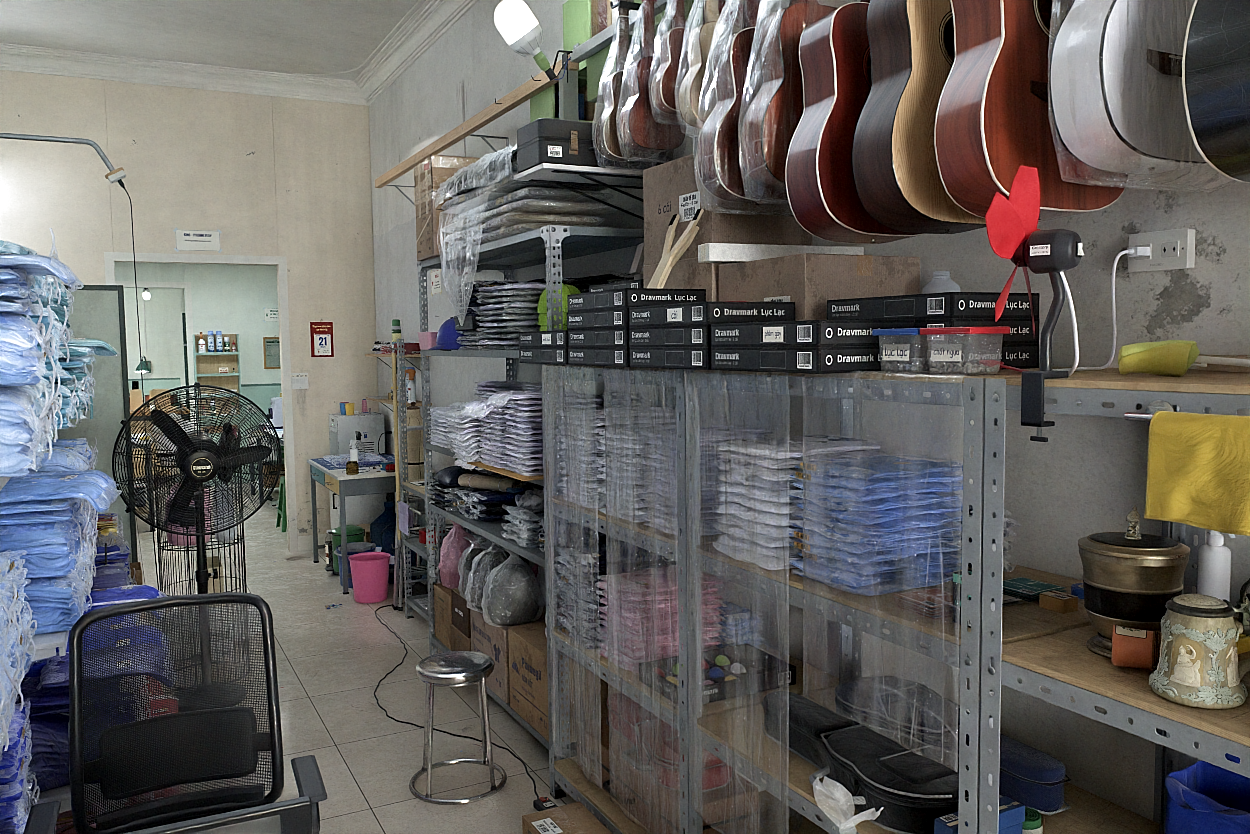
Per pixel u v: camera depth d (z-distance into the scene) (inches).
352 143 295.66
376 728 158.73
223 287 401.84
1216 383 51.97
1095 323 80.96
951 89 68.70
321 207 292.66
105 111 265.12
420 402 254.41
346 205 295.98
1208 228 72.28
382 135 284.35
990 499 63.89
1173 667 55.07
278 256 287.77
